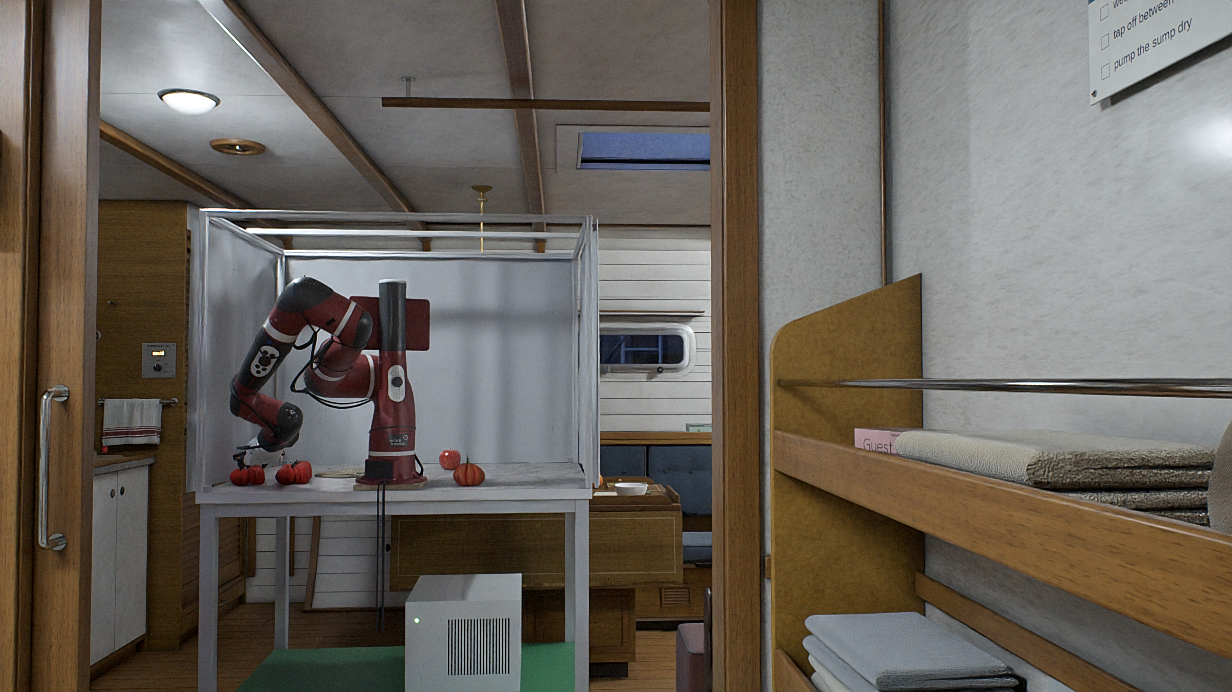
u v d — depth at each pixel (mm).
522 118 2798
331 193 4069
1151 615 453
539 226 4589
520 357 3568
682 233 5027
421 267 3541
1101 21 837
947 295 1201
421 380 3527
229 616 4748
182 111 2673
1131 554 469
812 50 1407
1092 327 873
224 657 4046
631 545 3653
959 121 1165
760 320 1389
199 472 2615
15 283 1322
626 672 3776
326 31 2177
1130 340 815
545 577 3618
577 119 2915
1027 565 573
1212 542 411
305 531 5058
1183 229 746
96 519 3684
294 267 3500
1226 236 697
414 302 2834
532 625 3732
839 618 1186
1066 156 918
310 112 2733
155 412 4123
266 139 3154
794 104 1403
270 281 3384
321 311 2339
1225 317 698
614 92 2642
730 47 1390
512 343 3566
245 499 2619
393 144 3223
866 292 1399
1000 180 1056
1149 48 769
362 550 5005
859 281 1399
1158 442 715
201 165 3536
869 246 1402
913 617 1187
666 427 5185
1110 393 502
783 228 1396
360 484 2671
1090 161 877
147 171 3637
